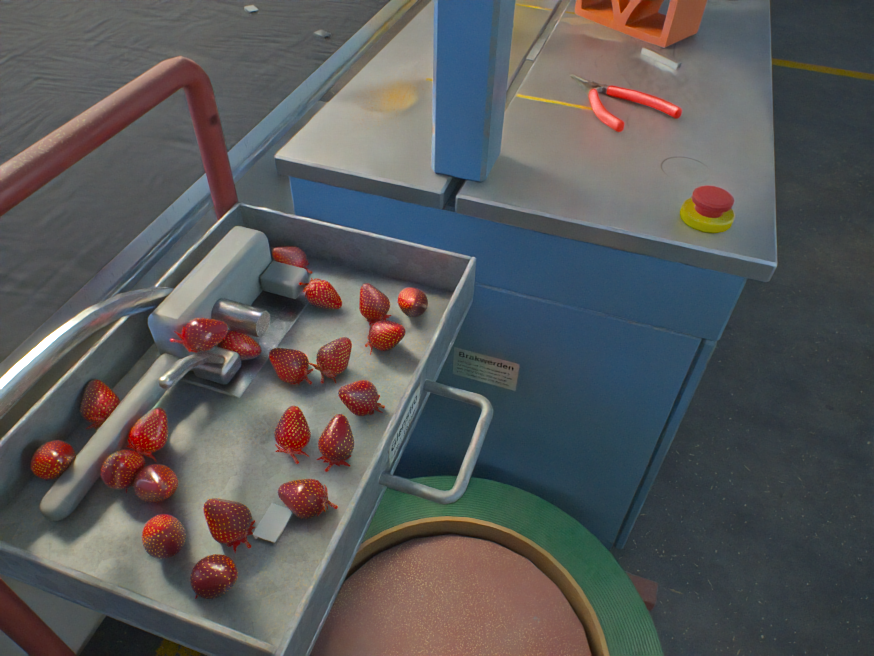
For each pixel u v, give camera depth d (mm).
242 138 974
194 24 1265
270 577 480
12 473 511
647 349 874
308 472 543
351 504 468
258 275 664
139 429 532
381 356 635
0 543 440
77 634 975
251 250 644
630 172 844
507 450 1122
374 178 820
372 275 718
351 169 829
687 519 1392
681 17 1103
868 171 2399
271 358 598
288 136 2000
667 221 771
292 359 592
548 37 1150
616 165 854
